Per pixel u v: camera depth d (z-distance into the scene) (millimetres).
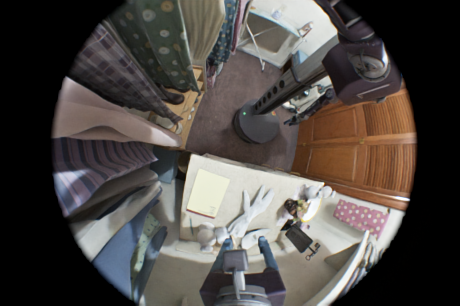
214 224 369
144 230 182
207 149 1204
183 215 343
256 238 412
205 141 1200
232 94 1278
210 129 1214
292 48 951
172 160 892
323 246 313
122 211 80
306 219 436
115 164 92
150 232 192
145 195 158
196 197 353
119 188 117
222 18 147
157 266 136
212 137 1218
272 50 1146
